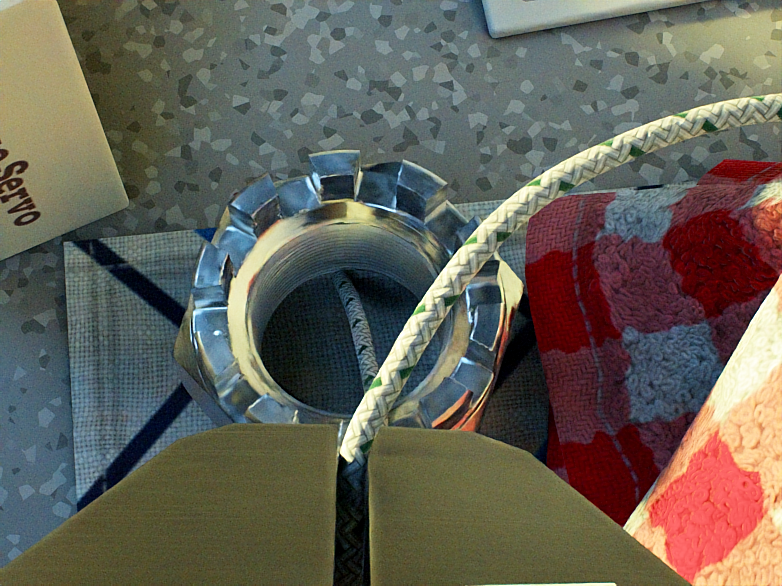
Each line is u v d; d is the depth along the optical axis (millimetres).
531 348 275
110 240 280
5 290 279
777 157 287
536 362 275
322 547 139
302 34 294
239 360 250
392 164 261
